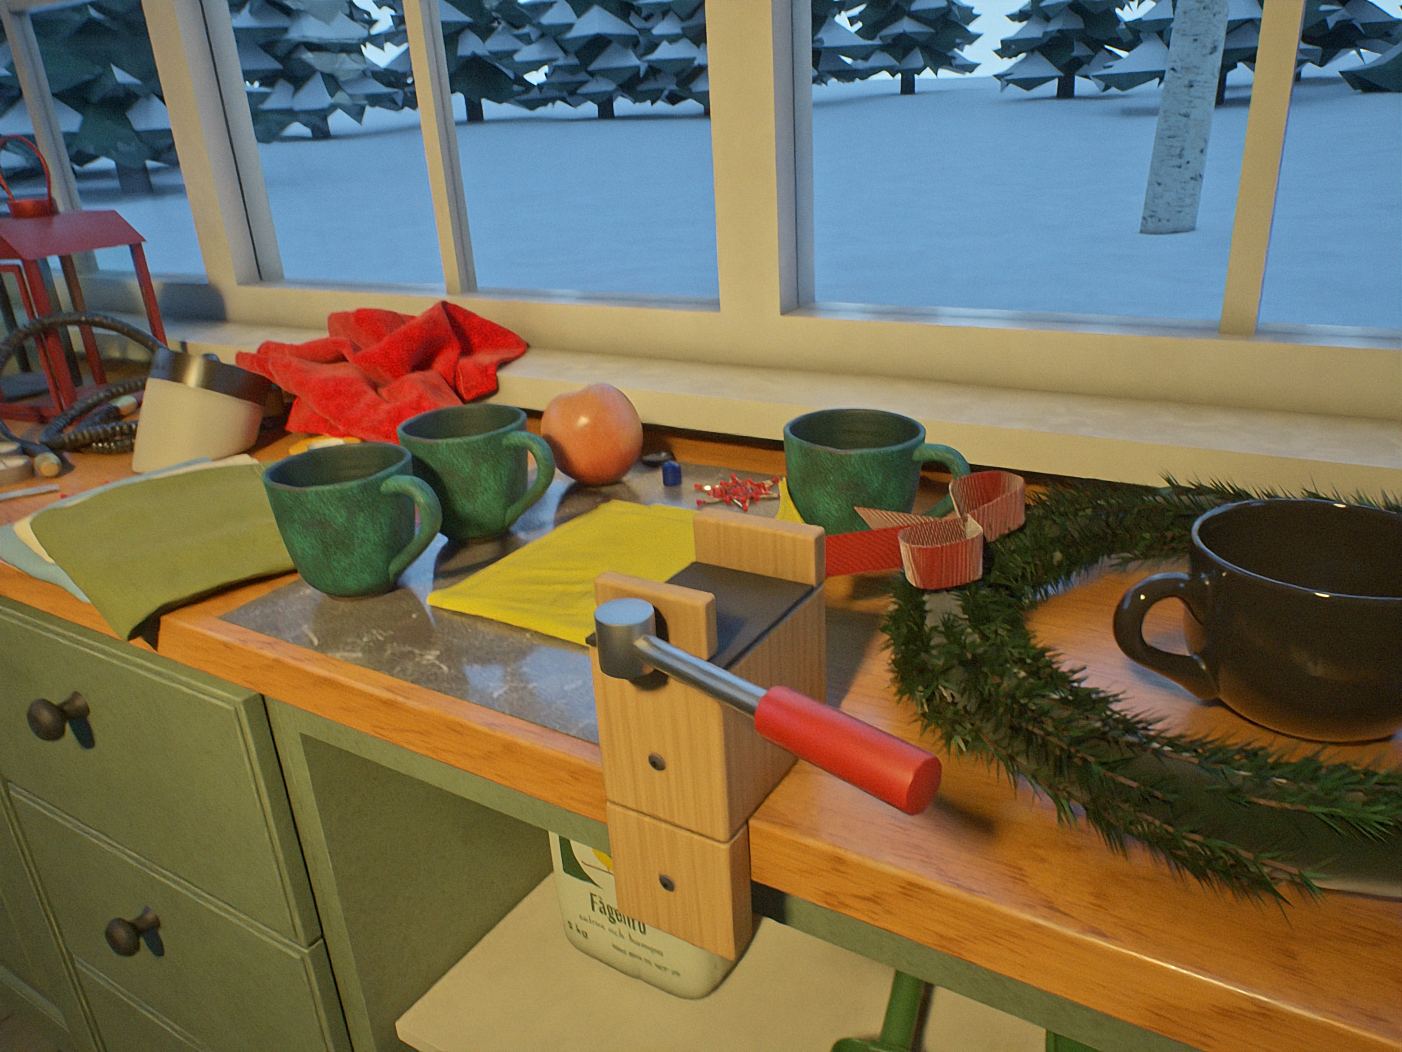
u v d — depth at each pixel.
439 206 1.071
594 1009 0.776
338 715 0.547
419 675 0.530
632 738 0.401
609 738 0.408
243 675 0.587
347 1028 0.777
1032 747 0.384
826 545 0.539
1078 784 0.371
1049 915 0.351
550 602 0.591
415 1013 0.783
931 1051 0.725
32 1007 1.165
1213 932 0.340
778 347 0.889
